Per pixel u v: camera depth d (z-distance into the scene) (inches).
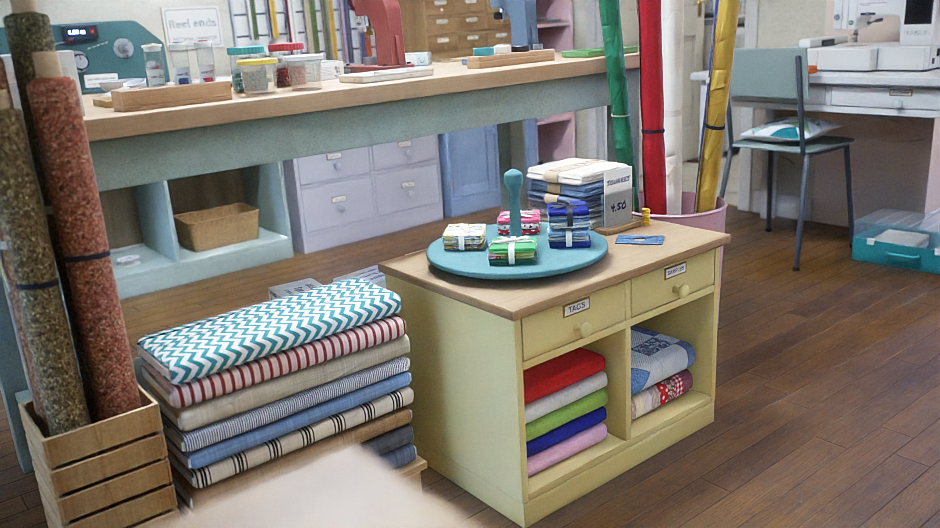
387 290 68.53
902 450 75.06
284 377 62.11
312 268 142.23
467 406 69.52
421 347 73.25
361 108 73.26
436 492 73.12
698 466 74.58
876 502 67.73
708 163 83.43
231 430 59.65
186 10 145.79
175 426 59.45
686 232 77.85
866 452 75.11
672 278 73.18
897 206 138.97
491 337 64.46
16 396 77.88
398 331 67.19
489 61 84.45
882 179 139.91
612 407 74.00
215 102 64.93
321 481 17.65
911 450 74.97
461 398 69.97
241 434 60.84
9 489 78.05
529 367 63.77
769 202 144.52
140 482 56.59
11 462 83.04
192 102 64.27
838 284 118.38
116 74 133.74
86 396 58.15
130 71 135.01
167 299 130.63
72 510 54.02
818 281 120.12
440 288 67.30
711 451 76.91
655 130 81.80
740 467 74.00
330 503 16.82
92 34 129.28
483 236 72.03
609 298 68.21
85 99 76.75
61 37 127.68
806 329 103.31
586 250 69.08
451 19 168.14
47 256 51.11
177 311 124.73
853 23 122.70
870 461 73.64
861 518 65.80
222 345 58.94
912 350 95.47
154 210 139.64
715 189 84.55
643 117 82.09
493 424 67.05
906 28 117.19
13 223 49.43
